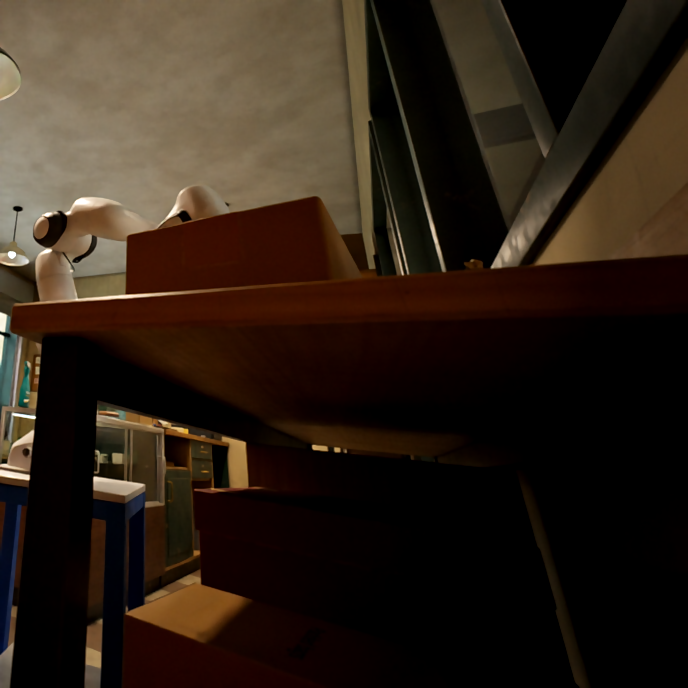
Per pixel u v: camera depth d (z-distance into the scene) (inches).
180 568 127.53
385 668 10.97
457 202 38.34
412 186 62.98
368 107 71.24
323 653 11.40
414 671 11.00
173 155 138.89
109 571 34.65
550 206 16.98
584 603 21.48
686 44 10.06
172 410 20.21
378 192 89.22
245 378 17.19
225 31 96.28
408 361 11.80
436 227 38.53
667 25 10.00
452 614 14.79
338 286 9.62
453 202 38.50
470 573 14.81
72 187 163.59
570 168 15.10
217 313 10.84
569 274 7.73
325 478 31.13
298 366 14.01
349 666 10.83
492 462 25.67
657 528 14.48
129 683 11.85
